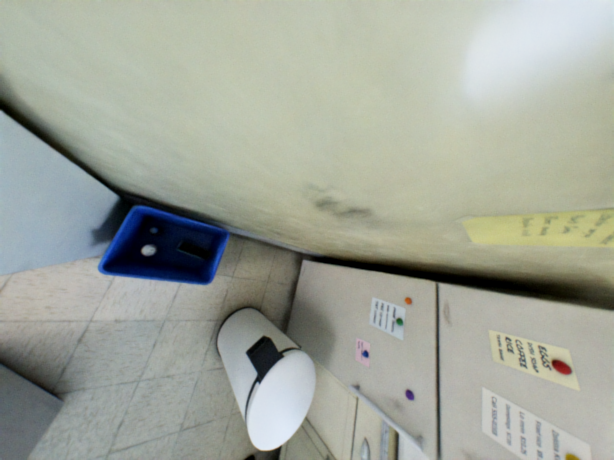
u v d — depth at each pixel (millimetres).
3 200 309
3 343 702
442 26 103
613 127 134
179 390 1028
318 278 1402
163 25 134
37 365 745
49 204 411
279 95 169
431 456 628
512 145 166
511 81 121
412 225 421
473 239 418
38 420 643
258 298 1386
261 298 1402
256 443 651
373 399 825
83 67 188
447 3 95
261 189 412
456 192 256
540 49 104
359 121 178
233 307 1262
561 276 563
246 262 1354
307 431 1162
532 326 563
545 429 487
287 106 179
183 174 429
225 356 976
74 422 789
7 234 344
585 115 130
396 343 834
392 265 1255
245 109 195
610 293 637
